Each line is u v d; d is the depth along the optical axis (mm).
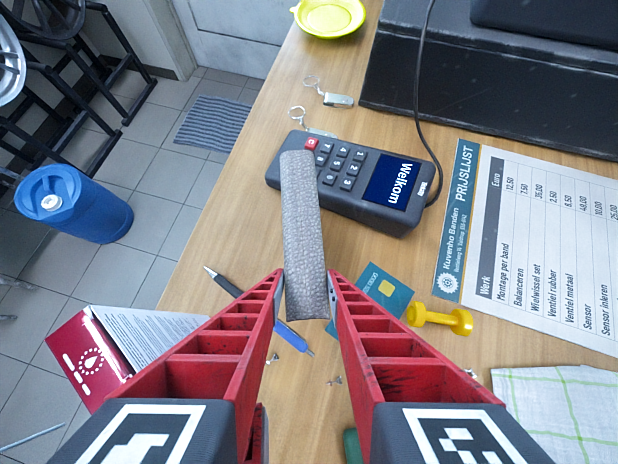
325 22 381
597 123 266
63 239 1276
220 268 261
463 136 321
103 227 1144
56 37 1157
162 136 1502
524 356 233
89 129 1520
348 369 89
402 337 85
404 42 249
